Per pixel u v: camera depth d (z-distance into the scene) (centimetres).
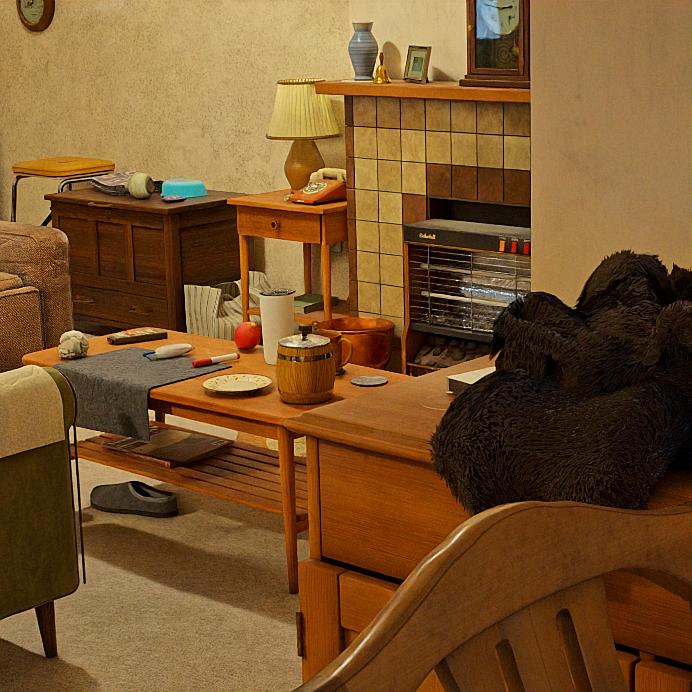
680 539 120.7
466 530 107.1
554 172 201.8
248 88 637.8
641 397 142.1
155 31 668.0
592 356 146.8
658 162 191.5
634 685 143.8
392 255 545.3
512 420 147.3
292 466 372.7
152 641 353.1
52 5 707.5
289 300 411.4
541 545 110.5
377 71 528.2
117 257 631.3
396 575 163.1
